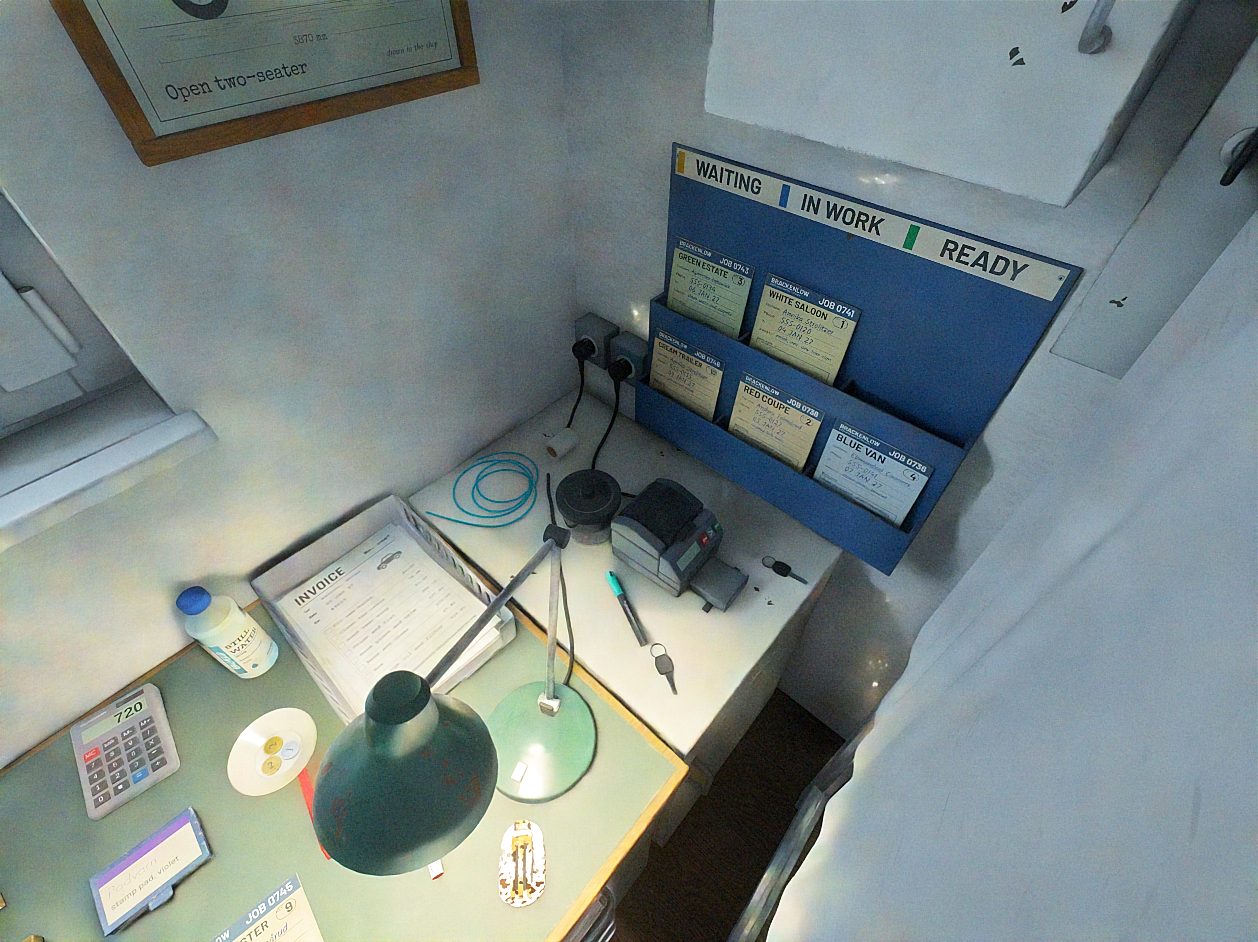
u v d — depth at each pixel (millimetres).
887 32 473
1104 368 553
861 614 1133
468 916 671
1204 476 224
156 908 674
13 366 655
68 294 674
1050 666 259
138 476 680
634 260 1023
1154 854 136
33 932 658
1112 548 270
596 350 1163
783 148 734
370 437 973
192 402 736
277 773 768
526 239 1015
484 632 897
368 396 930
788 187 751
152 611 834
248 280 715
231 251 686
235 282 705
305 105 655
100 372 734
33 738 796
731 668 877
